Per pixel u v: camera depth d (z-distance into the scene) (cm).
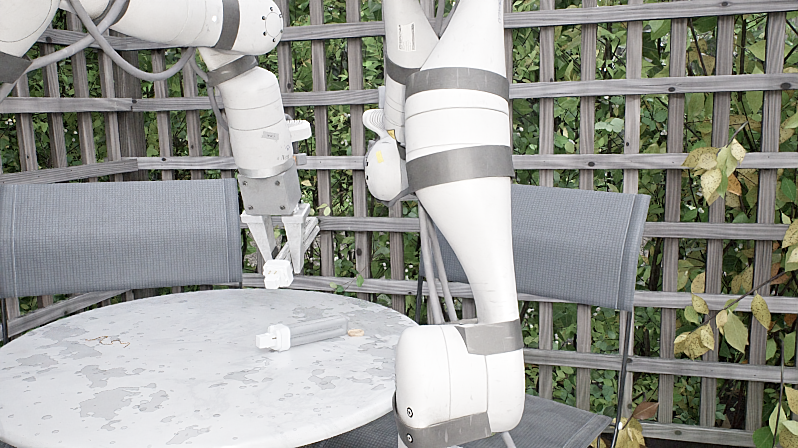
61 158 208.8
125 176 244.3
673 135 191.7
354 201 221.6
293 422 77.8
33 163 198.6
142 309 119.6
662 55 297.0
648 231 195.4
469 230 57.5
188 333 107.4
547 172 202.8
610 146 268.6
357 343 103.3
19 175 191.2
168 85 330.3
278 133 85.2
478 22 58.6
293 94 218.8
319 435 77.1
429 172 57.6
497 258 57.2
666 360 200.3
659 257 239.5
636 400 235.6
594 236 139.7
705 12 182.3
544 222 145.4
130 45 232.5
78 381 88.8
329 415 79.6
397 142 80.6
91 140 220.8
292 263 96.0
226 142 230.8
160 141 238.0
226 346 101.8
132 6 64.2
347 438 125.7
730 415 245.9
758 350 194.6
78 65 214.8
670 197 194.5
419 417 55.0
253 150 84.6
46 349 100.2
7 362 95.1
